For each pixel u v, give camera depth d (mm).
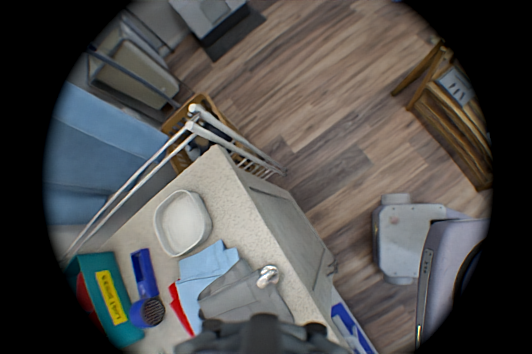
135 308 359
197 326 325
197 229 400
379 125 1177
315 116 1320
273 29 1560
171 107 1785
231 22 1655
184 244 405
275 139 1387
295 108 1376
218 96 1619
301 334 115
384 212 876
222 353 86
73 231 579
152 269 423
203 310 305
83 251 572
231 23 1664
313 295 330
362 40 1295
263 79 1503
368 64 1256
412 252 810
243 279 329
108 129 345
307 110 1345
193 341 99
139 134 411
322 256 826
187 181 432
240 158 970
